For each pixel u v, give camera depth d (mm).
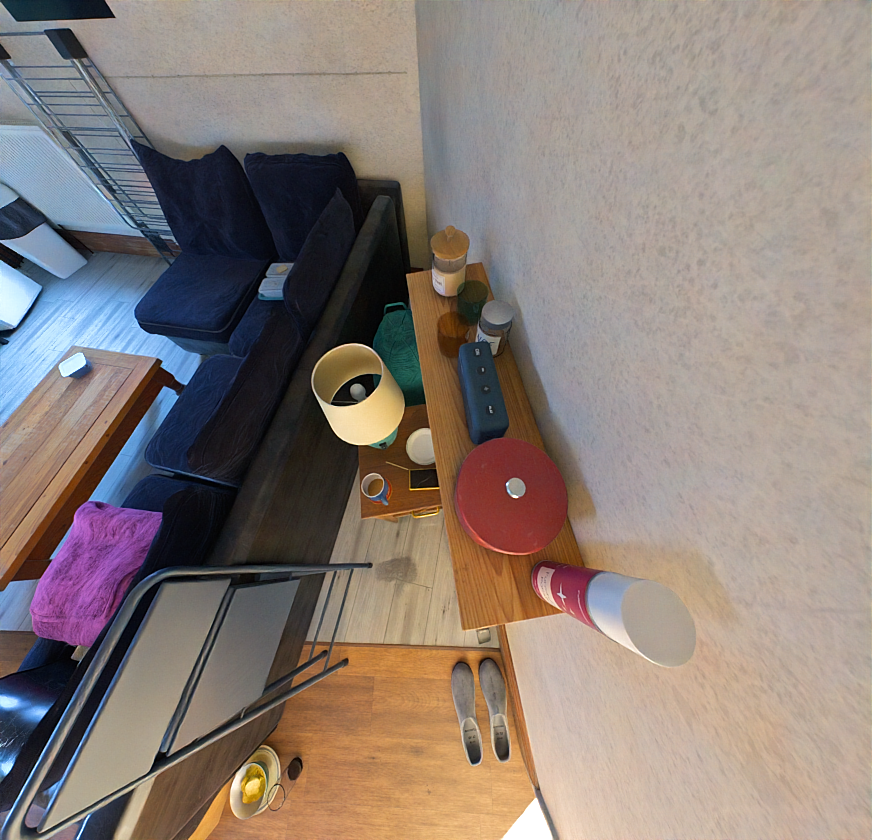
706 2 148
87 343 2039
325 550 1232
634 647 176
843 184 112
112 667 570
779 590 155
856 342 115
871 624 123
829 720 142
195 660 610
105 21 1172
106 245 2428
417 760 1040
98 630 822
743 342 154
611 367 262
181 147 1552
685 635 175
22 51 1319
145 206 1946
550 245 336
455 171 752
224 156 1351
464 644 1177
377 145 1358
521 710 957
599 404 289
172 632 567
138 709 522
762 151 135
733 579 179
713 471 182
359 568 1320
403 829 971
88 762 464
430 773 1024
